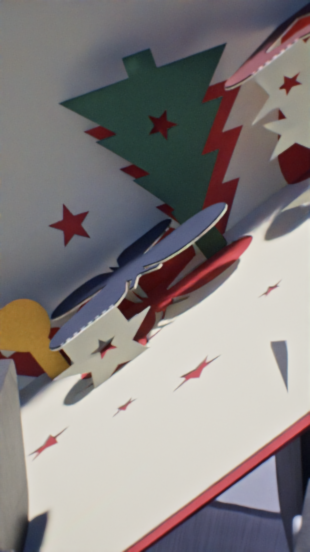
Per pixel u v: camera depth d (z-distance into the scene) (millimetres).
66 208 246
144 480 157
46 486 187
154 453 165
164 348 209
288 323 175
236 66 243
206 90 234
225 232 247
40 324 240
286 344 167
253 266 215
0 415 155
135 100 233
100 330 215
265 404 151
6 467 157
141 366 209
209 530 402
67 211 246
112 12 239
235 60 243
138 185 246
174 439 164
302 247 205
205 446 152
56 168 244
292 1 242
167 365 199
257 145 246
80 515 163
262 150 246
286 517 162
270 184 246
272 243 219
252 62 225
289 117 215
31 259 247
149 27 240
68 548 154
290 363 158
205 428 159
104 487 167
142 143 235
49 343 240
